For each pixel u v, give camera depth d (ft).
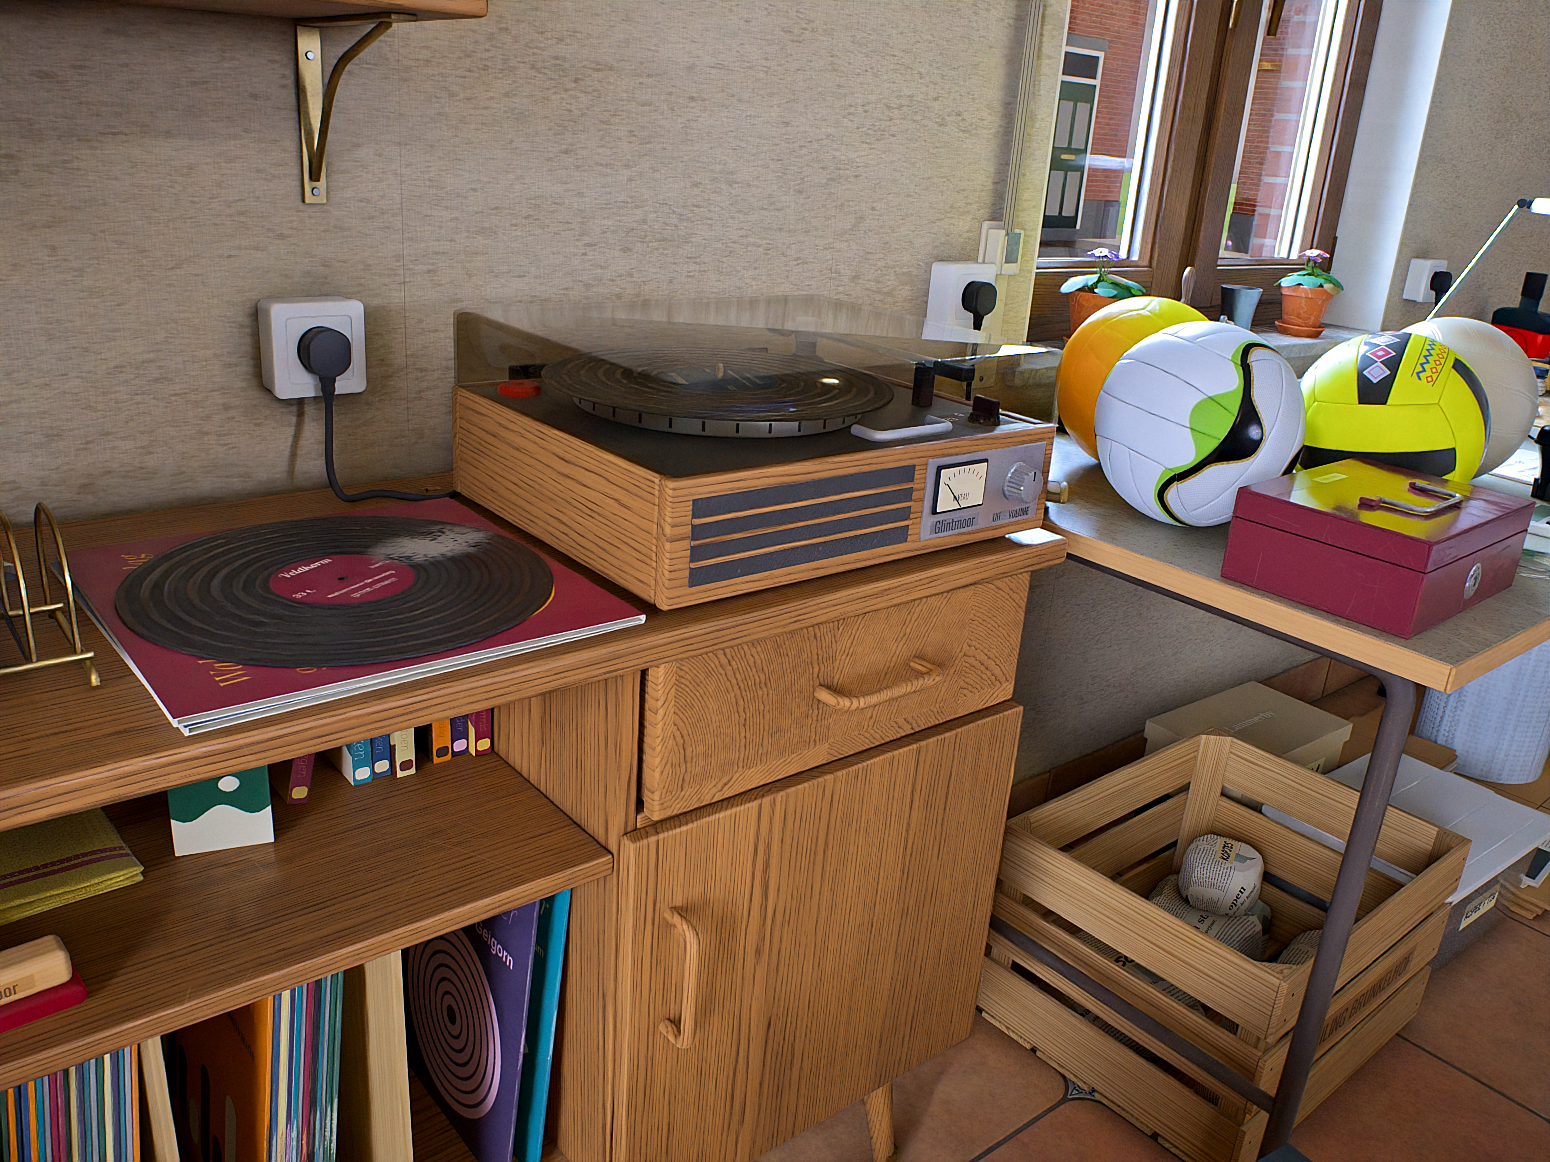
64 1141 2.608
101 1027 2.391
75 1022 2.397
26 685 2.373
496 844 3.104
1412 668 3.324
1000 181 5.217
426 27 3.521
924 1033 4.198
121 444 3.360
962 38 4.827
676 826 3.134
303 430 3.673
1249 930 5.710
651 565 2.885
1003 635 3.747
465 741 3.508
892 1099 4.521
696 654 2.923
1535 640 3.616
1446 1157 4.864
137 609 2.654
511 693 2.617
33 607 2.576
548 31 3.757
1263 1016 4.390
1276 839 6.022
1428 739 8.025
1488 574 3.707
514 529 3.455
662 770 3.023
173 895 2.806
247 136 3.313
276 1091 2.934
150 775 2.174
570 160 3.942
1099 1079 5.044
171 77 3.150
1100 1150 4.808
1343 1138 4.937
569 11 3.778
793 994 3.653
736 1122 3.679
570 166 3.949
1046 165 5.367
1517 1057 5.454
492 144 3.761
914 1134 4.830
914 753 3.651
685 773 3.076
